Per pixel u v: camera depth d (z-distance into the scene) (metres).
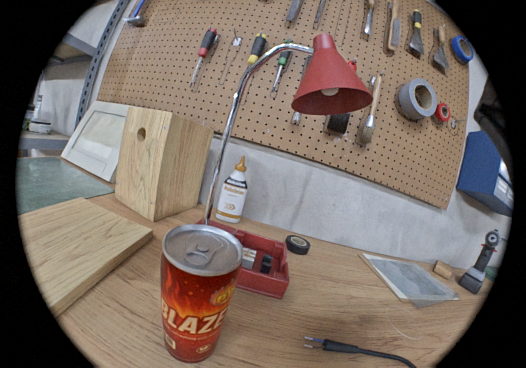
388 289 0.275
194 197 0.426
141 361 0.078
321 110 0.278
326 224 0.494
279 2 0.378
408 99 0.346
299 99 0.250
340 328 0.170
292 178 0.482
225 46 0.414
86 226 0.174
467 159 0.391
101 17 0.427
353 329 0.170
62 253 0.113
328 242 0.469
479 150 0.339
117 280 0.143
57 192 0.219
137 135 0.287
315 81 0.181
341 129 0.397
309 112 0.277
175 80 0.439
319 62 0.188
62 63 0.451
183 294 0.076
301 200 0.489
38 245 0.098
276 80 0.394
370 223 0.483
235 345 0.126
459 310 0.195
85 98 0.459
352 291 0.257
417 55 0.364
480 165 0.332
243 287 0.209
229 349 0.120
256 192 0.495
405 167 0.426
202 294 0.078
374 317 0.194
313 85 0.181
